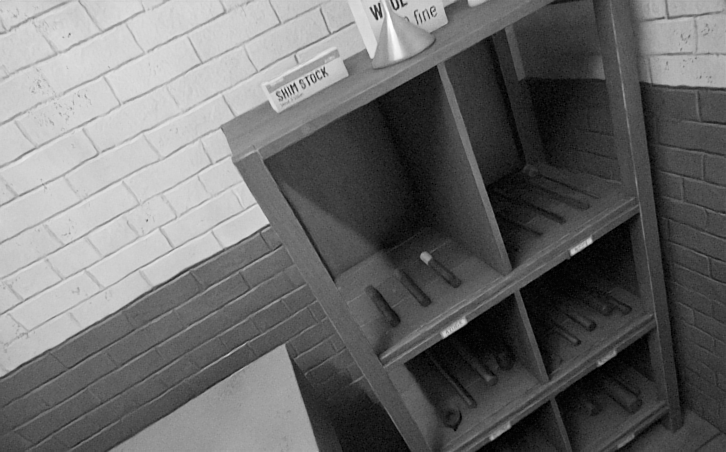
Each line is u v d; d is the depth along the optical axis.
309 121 0.750
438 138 0.983
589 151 1.324
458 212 1.120
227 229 1.252
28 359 1.190
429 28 0.966
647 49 0.982
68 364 1.231
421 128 1.042
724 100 0.891
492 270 1.108
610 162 1.270
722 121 0.917
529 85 1.411
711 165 0.992
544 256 1.048
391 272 1.281
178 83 1.088
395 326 1.086
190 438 1.111
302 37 1.147
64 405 1.266
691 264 1.201
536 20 1.235
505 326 1.271
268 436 1.011
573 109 1.290
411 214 1.401
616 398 1.502
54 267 1.135
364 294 1.247
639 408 1.483
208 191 1.199
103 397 1.297
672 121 1.021
